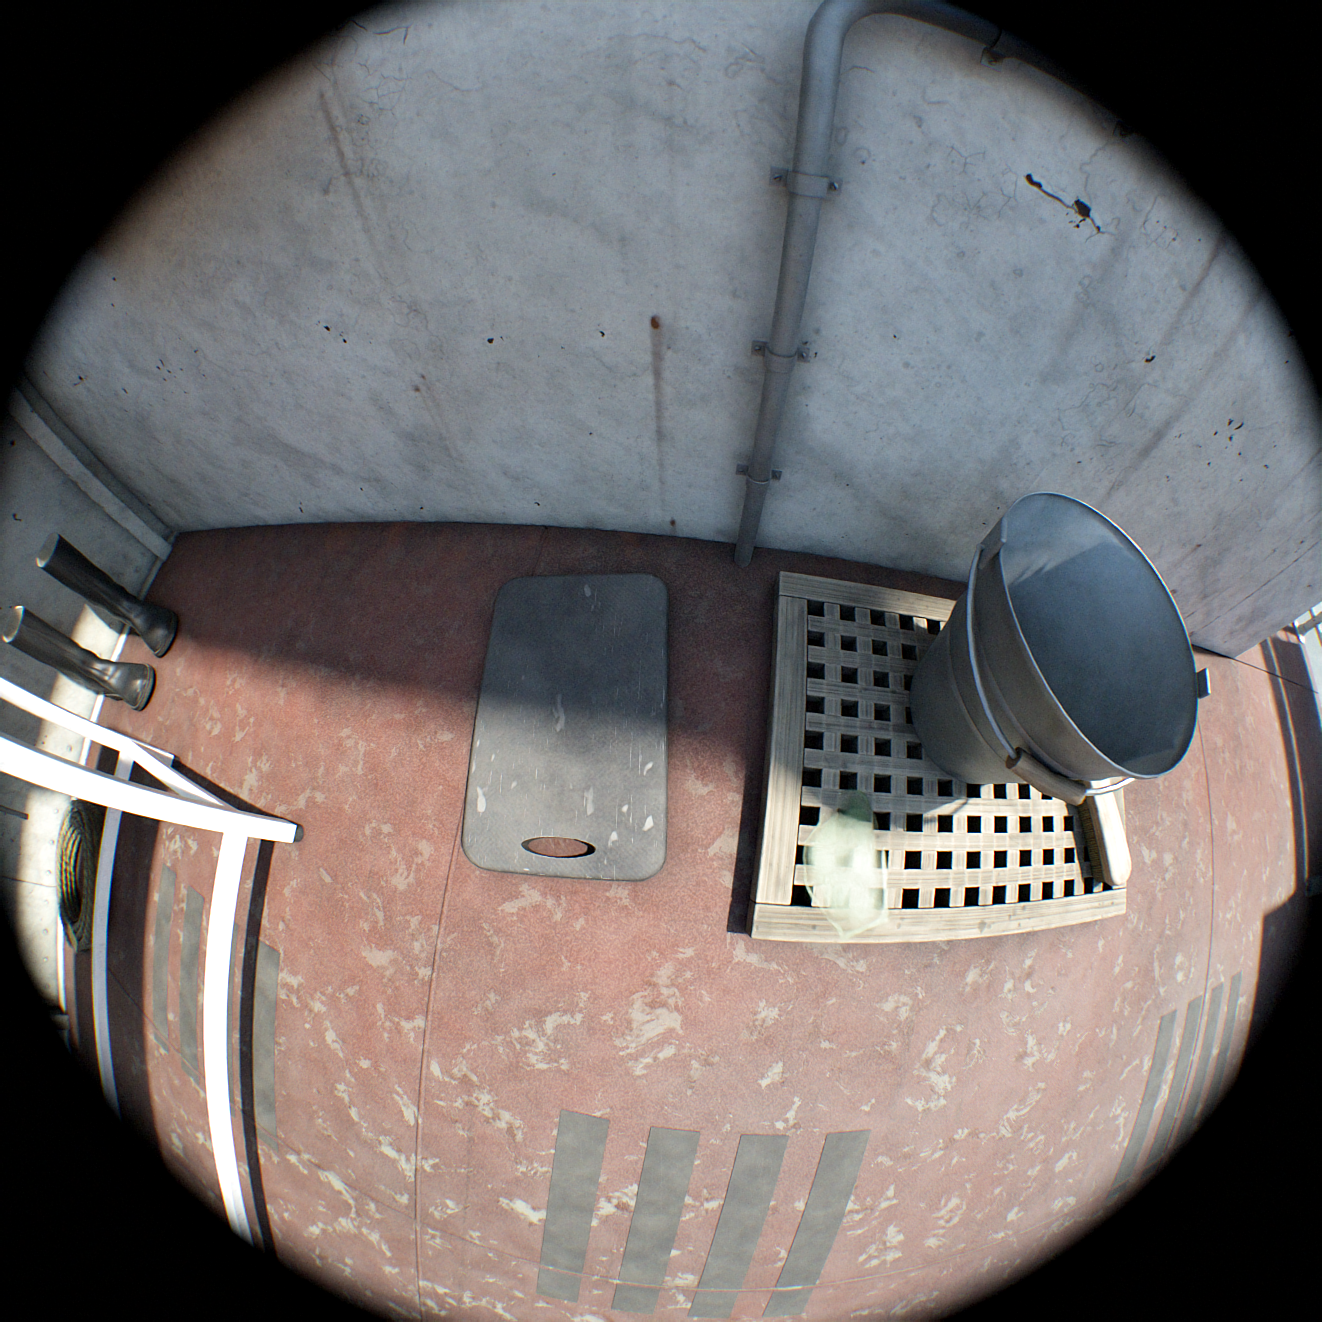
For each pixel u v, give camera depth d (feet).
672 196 0.815
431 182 0.738
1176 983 1.046
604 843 1.567
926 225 0.727
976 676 1.043
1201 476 0.939
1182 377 0.688
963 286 0.848
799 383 1.327
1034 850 1.409
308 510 2.308
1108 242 0.501
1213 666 1.808
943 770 1.575
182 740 1.816
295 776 1.751
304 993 1.321
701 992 1.408
